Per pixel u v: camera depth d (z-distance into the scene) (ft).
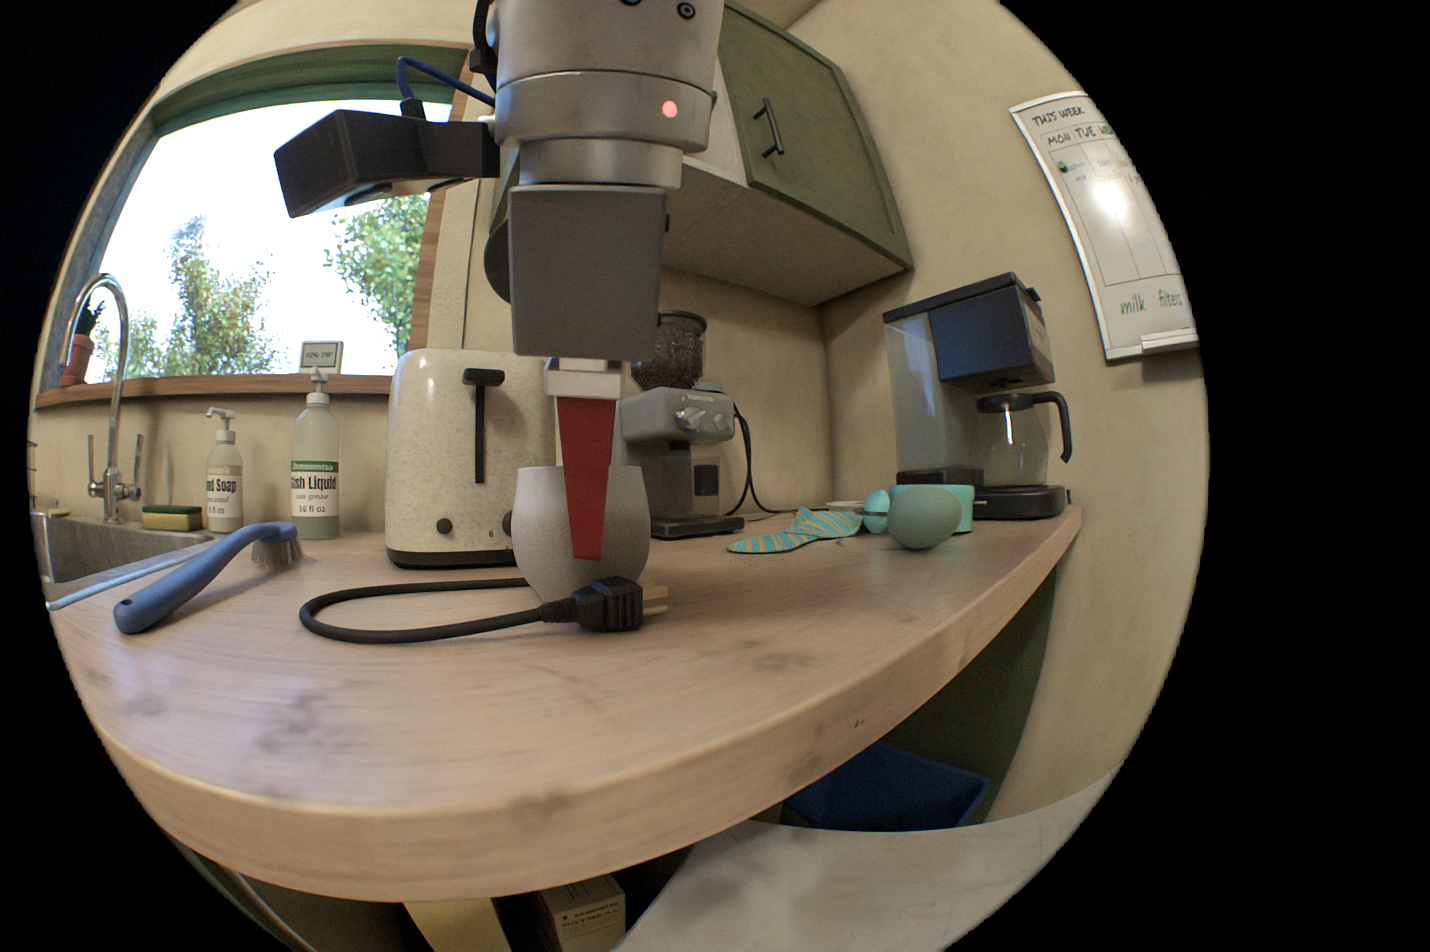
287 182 0.289
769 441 3.146
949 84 1.823
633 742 0.340
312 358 2.008
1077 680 1.310
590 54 0.292
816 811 2.671
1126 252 0.958
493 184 2.379
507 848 0.245
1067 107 0.852
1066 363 1.616
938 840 0.281
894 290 2.805
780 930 0.227
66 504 0.979
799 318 3.408
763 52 2.187
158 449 1.469
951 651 0.536
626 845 0.286
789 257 2.645
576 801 0.273
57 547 0.672
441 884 0.216
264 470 1.780
